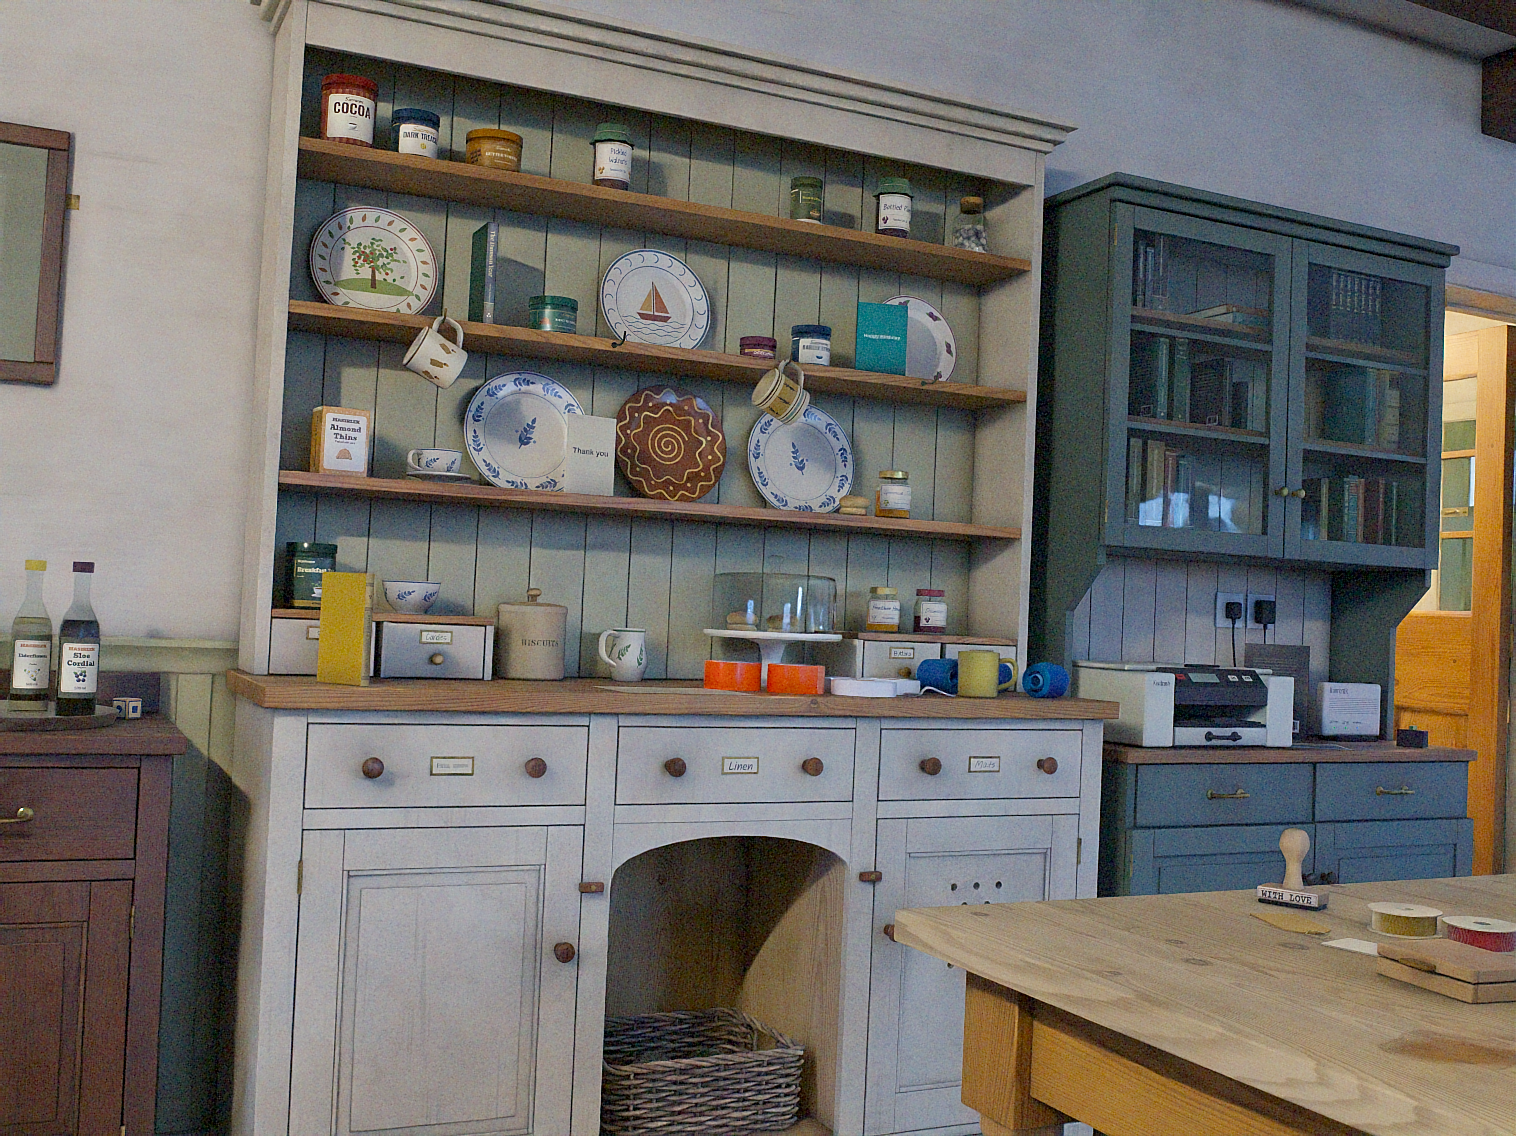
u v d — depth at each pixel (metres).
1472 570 4.617
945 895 2.795
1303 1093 0.989
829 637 2.888
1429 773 3.396
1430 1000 1.170
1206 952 1.319
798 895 2.905
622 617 2.998
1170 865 3.056
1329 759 3.248
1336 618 3.815
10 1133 2.147
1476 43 4.075
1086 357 3.221
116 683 2.590
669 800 2.549
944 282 3.336
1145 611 3.570
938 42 3.395
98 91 2.634
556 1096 2.456
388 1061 2.343
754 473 3.087
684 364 2.916
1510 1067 0.989
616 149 2.835
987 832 2.826
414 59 2.638
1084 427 3.215
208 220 2.713
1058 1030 1.322
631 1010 2.997
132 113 2.659
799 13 3.242
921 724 2.768
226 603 2.719
